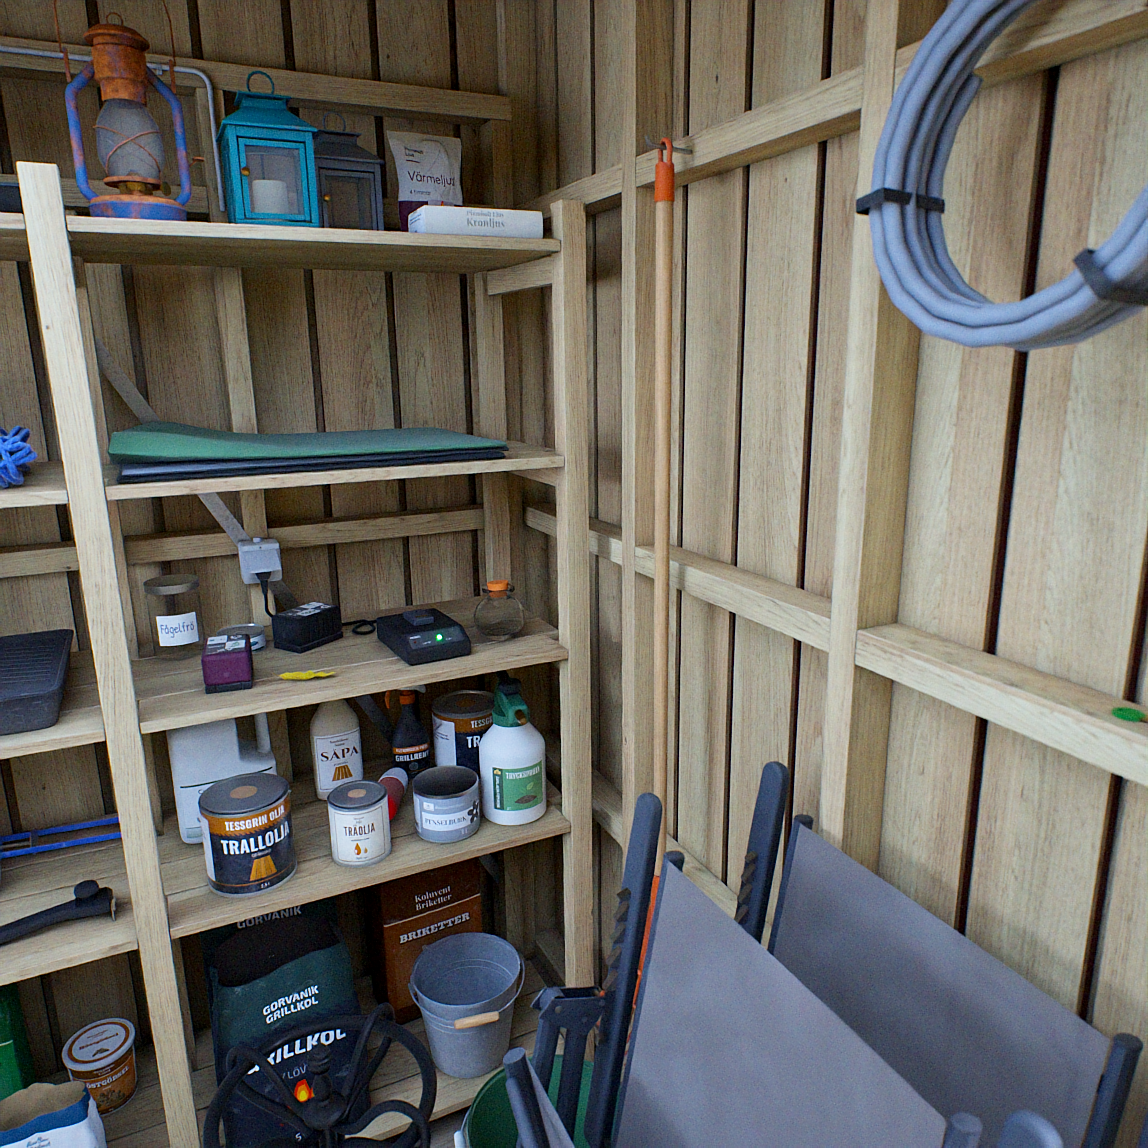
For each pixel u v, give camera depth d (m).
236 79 1.576
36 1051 1.852
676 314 1.470
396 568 1.974
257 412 1.776
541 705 2.167
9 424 1.594
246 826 1.464
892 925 1.029
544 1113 1.079
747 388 1.321
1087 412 0.849
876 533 1.055
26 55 1.438
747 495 1.353
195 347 1.701
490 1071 1.812
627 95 1.397
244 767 1.664
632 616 1.590
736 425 1.363
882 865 1.181
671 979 1.073
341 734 1.790
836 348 1.143
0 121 1.514
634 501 1.535
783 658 1.321
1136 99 0.775
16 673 1.438
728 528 1.409
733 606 1.303
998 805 0.999
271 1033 1.564
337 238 1.300
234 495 1.790
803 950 1.155
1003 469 0.945
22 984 1.811
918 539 1.058
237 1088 1.276
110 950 1.375
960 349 0.972
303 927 1.710
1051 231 0.860
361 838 1.563
